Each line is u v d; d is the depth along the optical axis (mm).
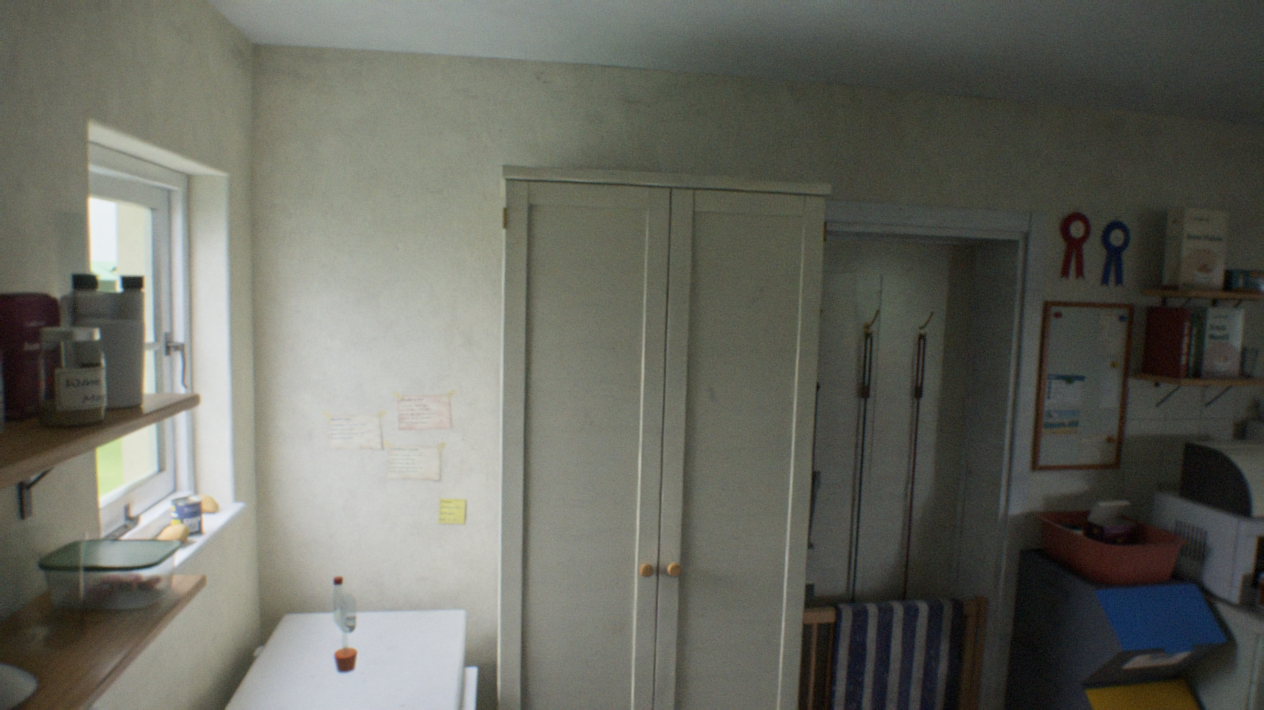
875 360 2765
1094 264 2609
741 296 1958
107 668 937
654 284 1912
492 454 2339
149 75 1496
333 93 2168
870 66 2199
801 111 2391
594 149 2300
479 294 2287
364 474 2283
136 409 1064
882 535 2836
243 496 2124
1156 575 2332
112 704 1369
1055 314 2585
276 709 1700
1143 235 2631
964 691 2699
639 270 1910
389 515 2306
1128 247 2626
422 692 1803
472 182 2253
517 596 1931
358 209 2209
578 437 1925
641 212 1897
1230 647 2249
